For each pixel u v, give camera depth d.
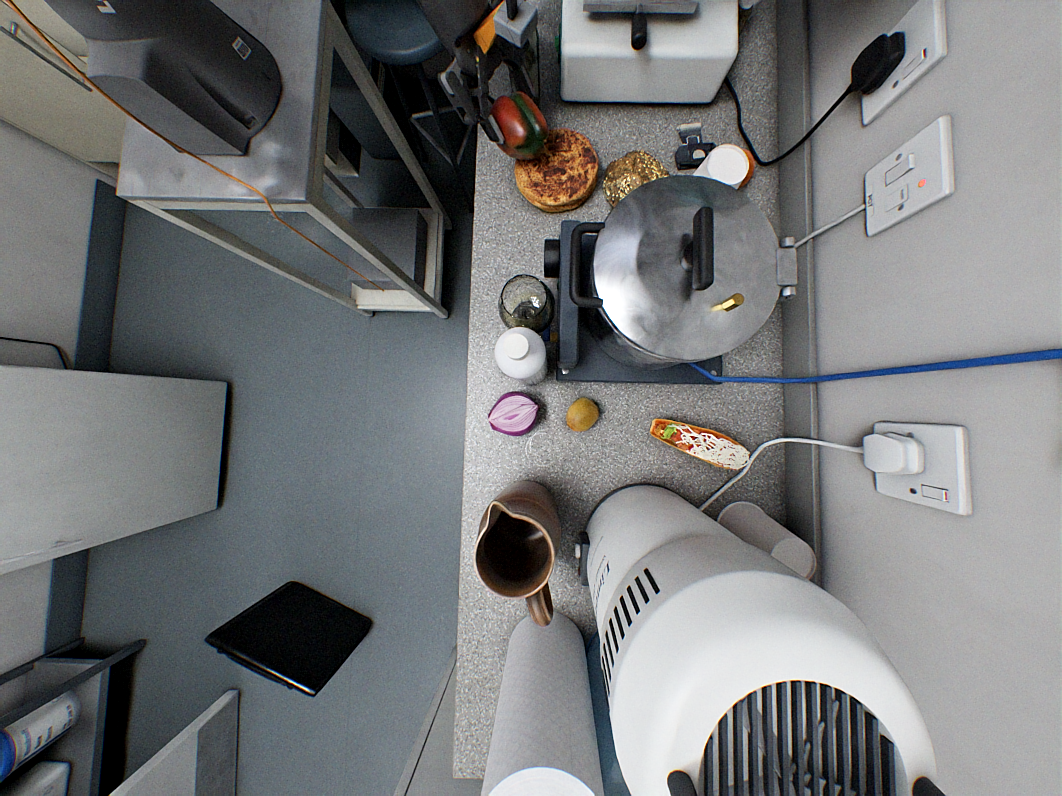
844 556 0.442
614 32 0.486
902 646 0.367
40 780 1.154
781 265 0.373
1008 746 0.281
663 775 0.195
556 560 0.532
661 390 0.550
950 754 0.321
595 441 0.545
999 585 0.289
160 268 1.486
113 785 1.345
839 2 0.473
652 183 0.382
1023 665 0.274
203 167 0.620
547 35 0.591
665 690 0.204
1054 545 0.258
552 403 0.549
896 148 0.387
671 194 0.375
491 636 0.525
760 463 0.542
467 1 0.354
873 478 0.405
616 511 0.450
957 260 0.326
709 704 0.195
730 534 0.341
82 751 1.223
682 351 0.368
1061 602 0.254
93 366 1.408
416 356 1.461
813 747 0.193
